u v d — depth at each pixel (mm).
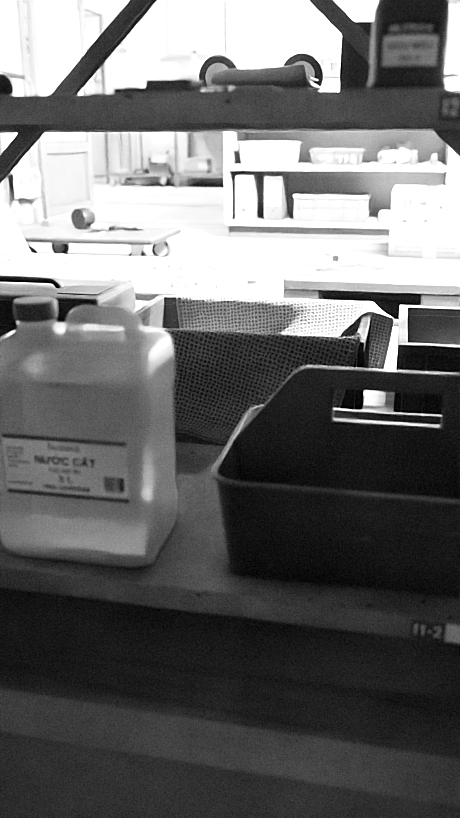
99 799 724
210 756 774
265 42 4856
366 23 1166
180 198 7838
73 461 848
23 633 967
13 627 979
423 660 915
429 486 901
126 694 861
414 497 780
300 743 790
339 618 812
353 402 1286
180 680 883
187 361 1306
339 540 819
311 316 1527
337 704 845
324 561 834
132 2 1060
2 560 898
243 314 1562
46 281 1526
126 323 842
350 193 4827
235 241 4595
